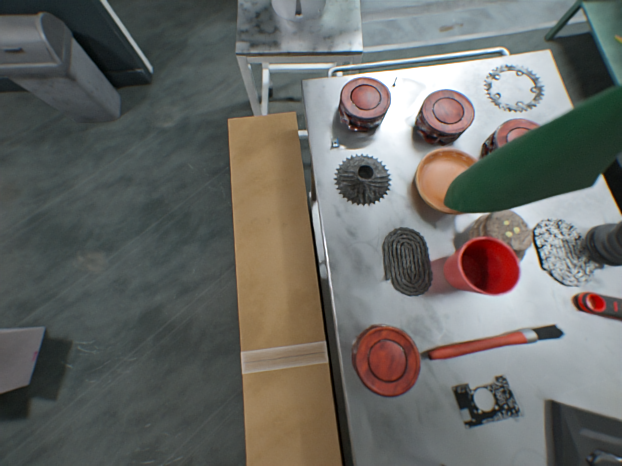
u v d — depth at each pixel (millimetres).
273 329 662
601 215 607
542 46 1797
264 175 765
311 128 665
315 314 670
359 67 742
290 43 947
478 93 689
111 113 1618
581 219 605
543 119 669
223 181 1566
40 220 1509
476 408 510
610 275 574
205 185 1560
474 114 615
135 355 1334
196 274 1432
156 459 1228
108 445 1244
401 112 676
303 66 1518
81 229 1496
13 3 1299
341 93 629
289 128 803
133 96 1713
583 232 597
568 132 345
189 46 1812
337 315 554
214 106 1695
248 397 624
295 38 953
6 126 1655
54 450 1243
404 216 607
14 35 1220
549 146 367
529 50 1791
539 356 535
